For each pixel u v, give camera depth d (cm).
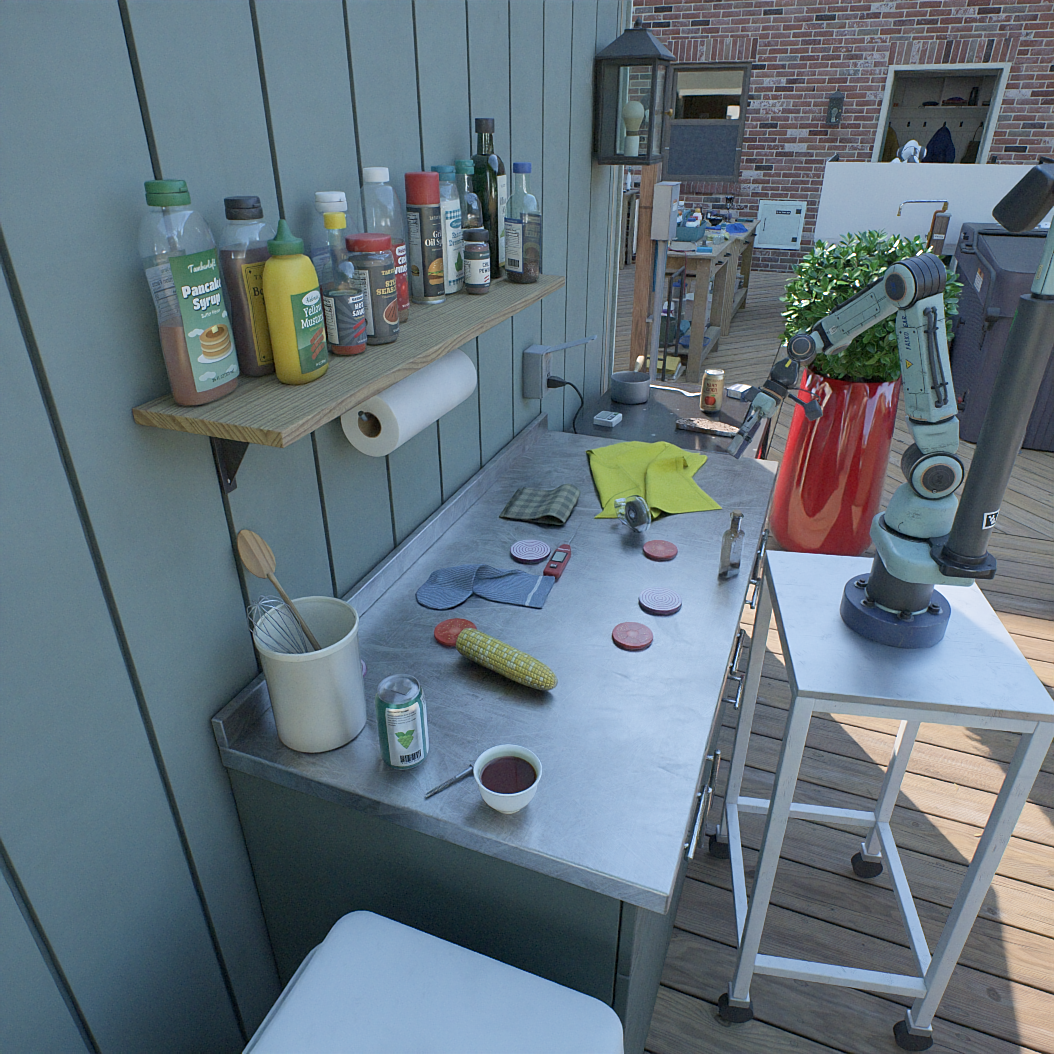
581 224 217.8
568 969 101.3
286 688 100.7
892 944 176.9
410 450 146.5
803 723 122.1
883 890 189.1
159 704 96.6
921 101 1036.2
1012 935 178.6
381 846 104.7
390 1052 82.5
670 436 216.6
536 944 101.4
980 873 130.9
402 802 98.6
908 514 121.8
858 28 783.0
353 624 105.5
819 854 198.3
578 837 93.7
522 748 99.1
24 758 79.9
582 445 203.7
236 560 106.8
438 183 123.0
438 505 162.1
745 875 193.1
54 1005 89.2
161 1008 106.9
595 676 120.4
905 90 1023.3
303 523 118.5
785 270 907.5
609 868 89.8
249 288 89.3
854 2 774.7
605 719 111.8
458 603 137.4
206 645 102.8
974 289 465.1
